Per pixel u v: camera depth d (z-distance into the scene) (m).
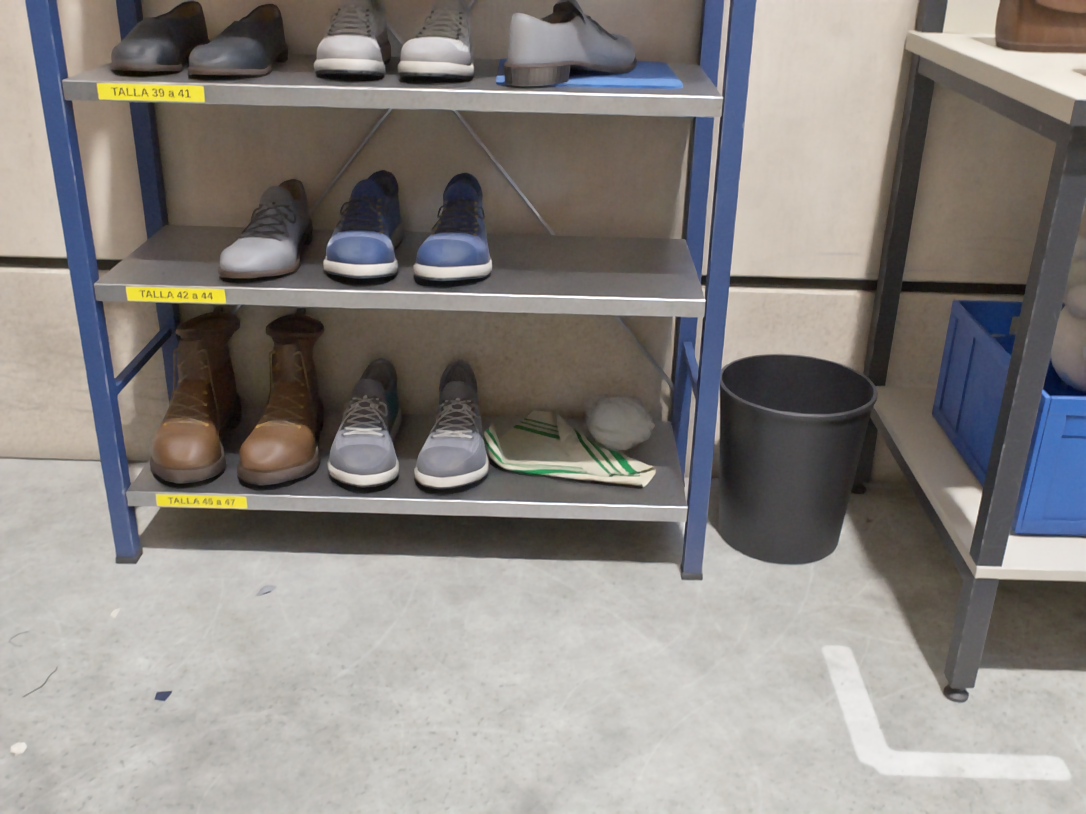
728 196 1.611
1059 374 1.746
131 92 1.565
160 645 1.692
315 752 1.490
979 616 1.549
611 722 1.557
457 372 2.085
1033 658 1.712
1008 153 1.936
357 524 2.027
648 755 1.499
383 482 1.843
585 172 1.963
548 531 2.020
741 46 1.523
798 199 1.976
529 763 1.480
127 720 1.539
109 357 1.758
